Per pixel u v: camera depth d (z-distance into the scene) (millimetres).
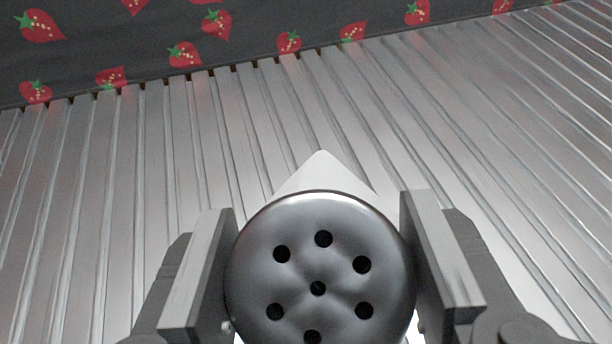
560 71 508
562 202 365
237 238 84
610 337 281
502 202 369
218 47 541
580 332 290
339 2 542
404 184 393
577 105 459
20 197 423
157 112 497
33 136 481
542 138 425
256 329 81
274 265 81
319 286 174
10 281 341
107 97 527
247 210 381
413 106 476
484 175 394
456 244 75
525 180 386
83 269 346
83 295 329
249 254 82
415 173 401
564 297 303
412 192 92
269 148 439
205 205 404
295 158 426
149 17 491
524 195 373
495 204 368
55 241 368
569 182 390
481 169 399
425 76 517
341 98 494
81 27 478
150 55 524
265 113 482
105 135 472
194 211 384
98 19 477
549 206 363
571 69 509
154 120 486
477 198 385
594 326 287
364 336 79
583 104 462
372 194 110
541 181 385
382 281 79
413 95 490
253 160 427
